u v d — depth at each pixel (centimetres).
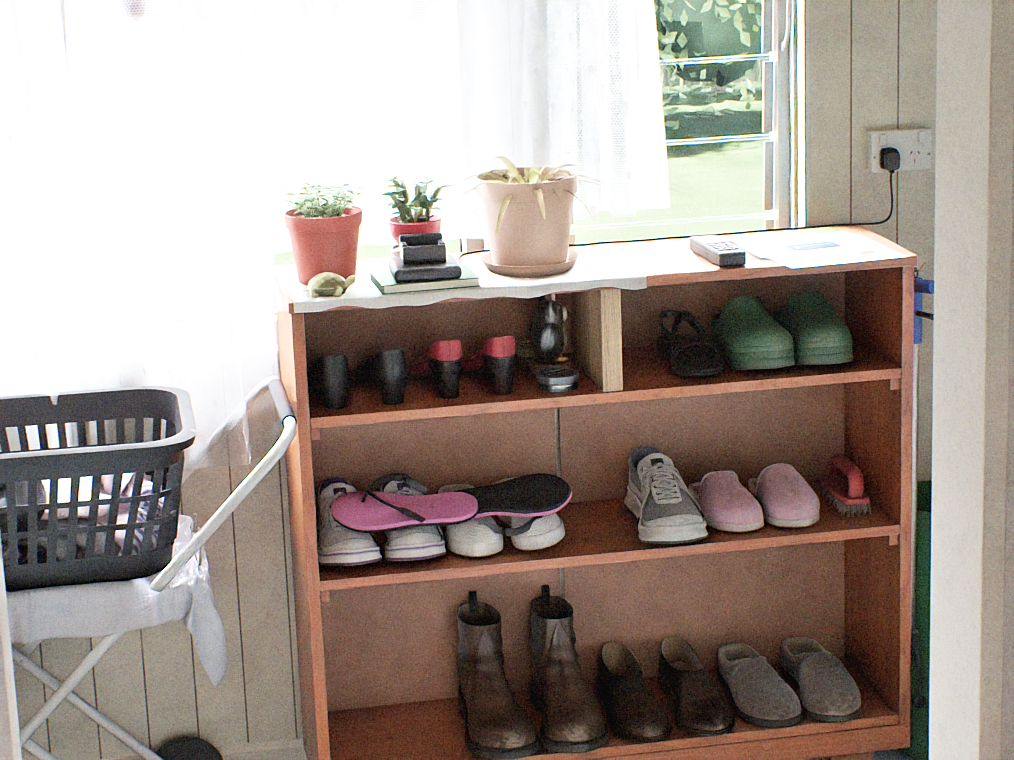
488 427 405.8
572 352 405.1
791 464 418.7
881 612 406.8
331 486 392.2
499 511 383.3
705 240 387.5
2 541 353.6
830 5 400.6
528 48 392.2
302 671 401.3
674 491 392.5
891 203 406.5
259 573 405.7
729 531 391.5
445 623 413.3
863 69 404.6
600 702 412.2
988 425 180.0
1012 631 184.9
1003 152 174.7
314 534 373.3
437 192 377.7
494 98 393.1
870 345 400.8
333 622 409.1
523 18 383.6
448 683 416.2
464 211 400.6
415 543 379.1
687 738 395.5
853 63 404.0
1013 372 179.4
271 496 402.7
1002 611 184.2
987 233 176.1
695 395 380.5
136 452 348.5
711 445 414.8
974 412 181.7
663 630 421.8
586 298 384.4
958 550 187.7
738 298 394.3
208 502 400.7
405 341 399.1
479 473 407.6
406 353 399.6
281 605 407.9
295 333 364.6
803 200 408.6
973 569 184.7
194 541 352.8
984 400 179.5
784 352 383.8
